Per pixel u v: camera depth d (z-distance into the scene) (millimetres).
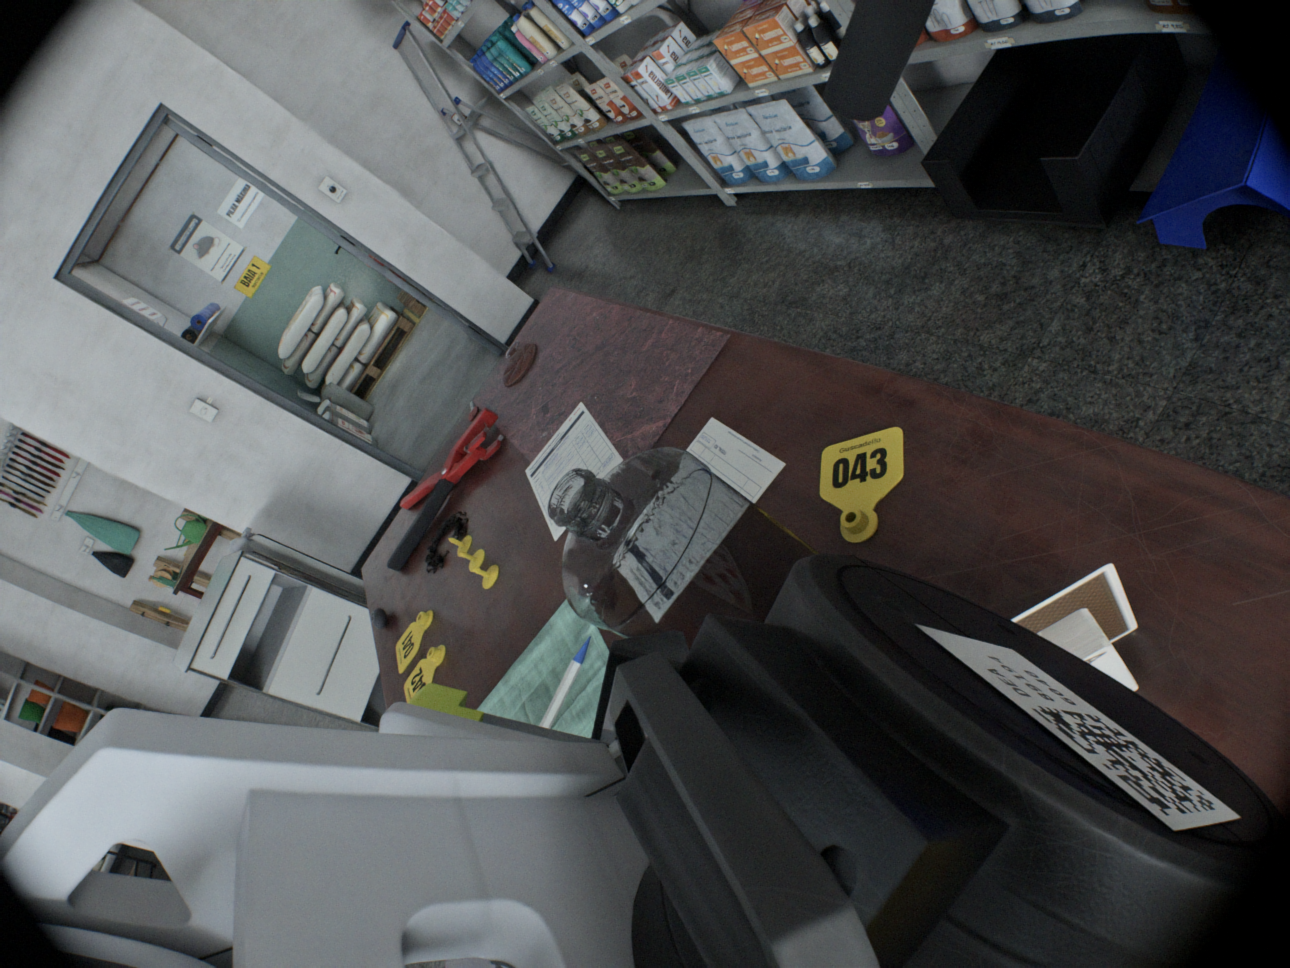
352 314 6020
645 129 3417
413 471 3776
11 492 4149
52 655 4364
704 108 2099
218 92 2664
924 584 84
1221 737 212
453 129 3866
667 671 50
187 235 5849
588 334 798
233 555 2273
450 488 871
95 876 67
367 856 64
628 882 75
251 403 3214
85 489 4395
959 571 325
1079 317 1299
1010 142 1520
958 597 84
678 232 2904
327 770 68
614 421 649
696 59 1986
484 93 3864
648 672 51
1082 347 1265
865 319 1775
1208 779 51
